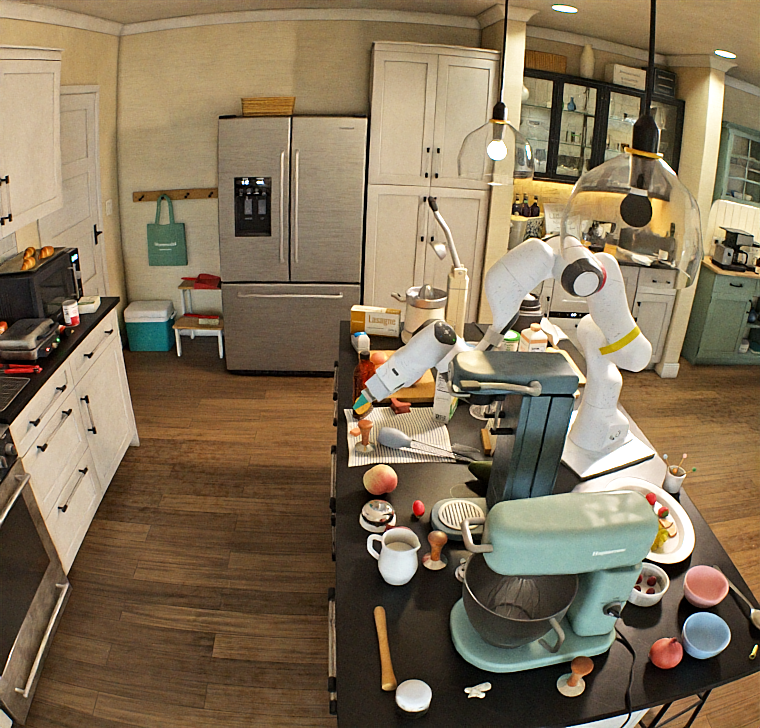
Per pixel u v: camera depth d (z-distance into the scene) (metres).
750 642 0.943
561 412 1.160
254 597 2.161
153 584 2.143
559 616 0.894
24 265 2.117
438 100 3.271
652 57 0.762
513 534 0.853
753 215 4.303
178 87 3.607
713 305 4.188
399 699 0.841
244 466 2.982
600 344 1.535
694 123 3.491
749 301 4.193
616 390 1.569
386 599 1.125
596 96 3.553
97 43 3.018
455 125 3.356
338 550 1.254
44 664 1.622
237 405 3.549
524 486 1.242
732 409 3.776
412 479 1.514
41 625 1.631
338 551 1.251
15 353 1.927
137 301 4.213
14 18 1.932
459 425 1.772
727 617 1.024
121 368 2.788
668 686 0.878
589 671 0.853
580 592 0.984
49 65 1.985
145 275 4.233
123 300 4.215
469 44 3.638
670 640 0.928
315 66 3.647
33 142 2.021
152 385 3.702
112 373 2.675
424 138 3.377
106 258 3.803
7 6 1.798
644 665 0.937
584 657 0.881
